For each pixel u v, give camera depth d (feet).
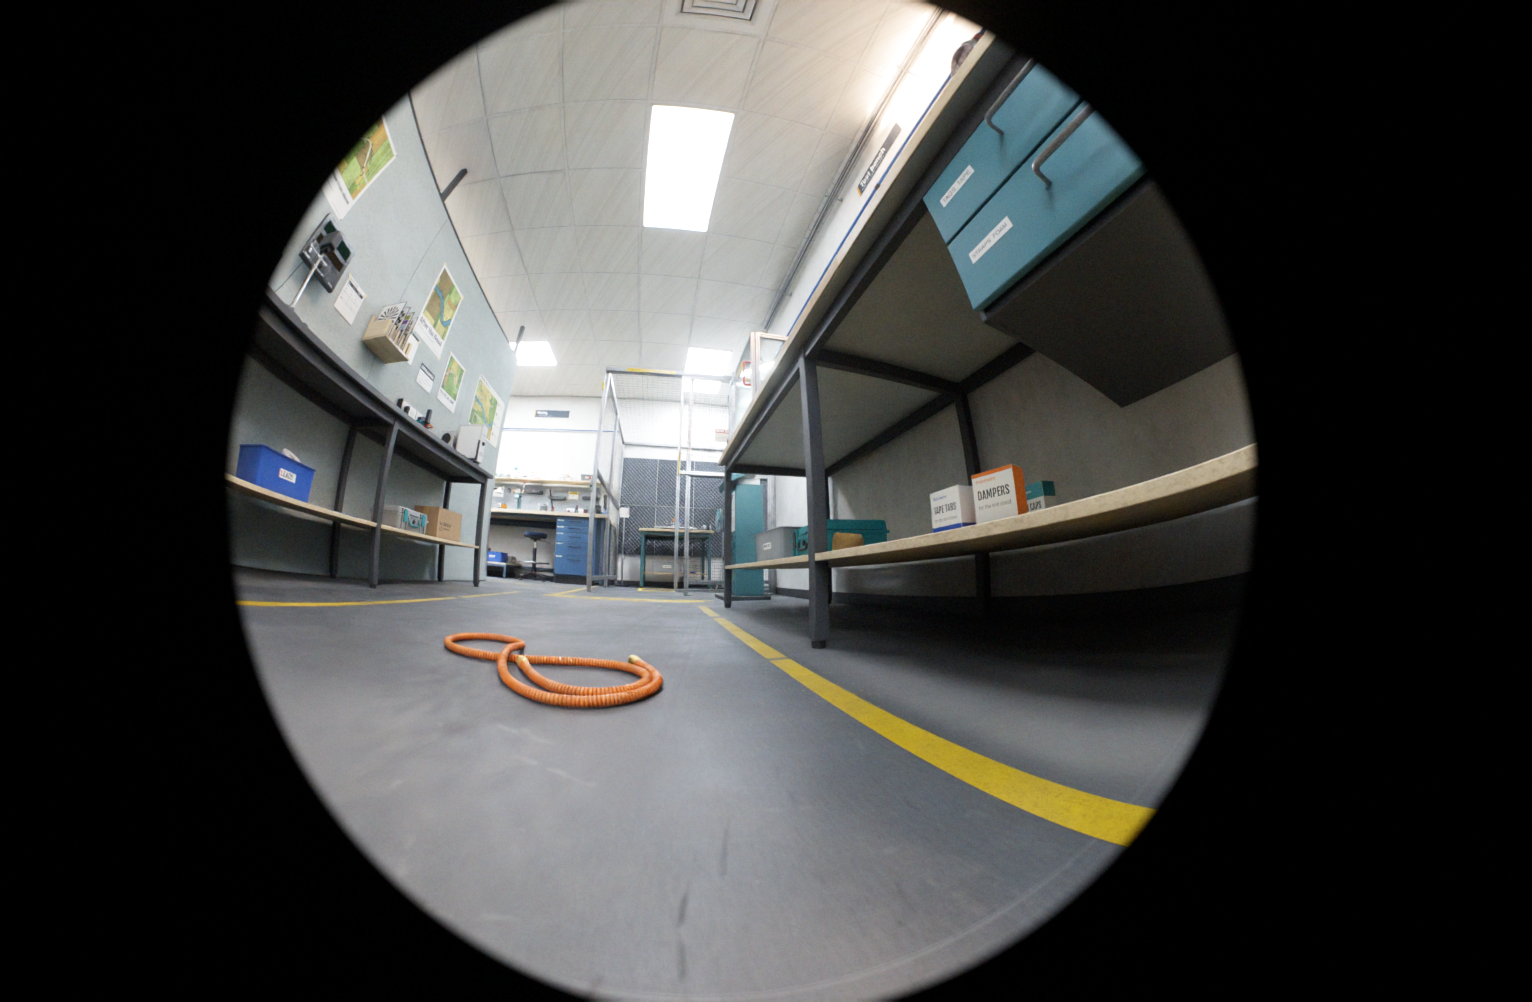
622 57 3.240
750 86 4.271
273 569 1.872
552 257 8.761
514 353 11.143
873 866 0.448
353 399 3.179
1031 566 2.958
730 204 7.642
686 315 12.328
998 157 0.871
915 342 3.220
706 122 5.164
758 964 0.225
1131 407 1.804
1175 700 0.472
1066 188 0.623
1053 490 2.015
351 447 3.683
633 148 5.683
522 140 4.644
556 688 1.460
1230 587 0.746
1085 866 0.187
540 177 5.885
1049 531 1.244
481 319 8.197
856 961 0.206
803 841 0.571
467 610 3.545
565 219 7.460
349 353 3.358
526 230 7.471
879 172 5.235
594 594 8.950
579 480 16.429
